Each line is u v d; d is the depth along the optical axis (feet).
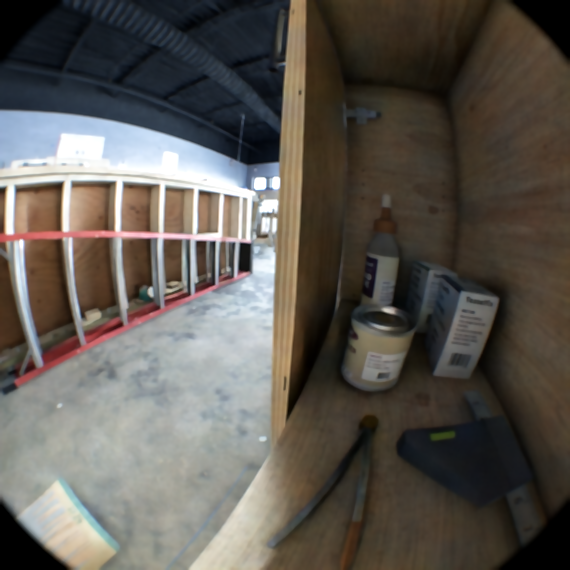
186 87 11.756
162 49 6.091
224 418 1.835
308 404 0.593
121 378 2.023
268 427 1.782
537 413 0.188
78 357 2.066
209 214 6.762
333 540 0.165
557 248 0.237
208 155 21.464
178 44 4.705
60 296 2.469
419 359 0.795
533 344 0.325
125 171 3.087
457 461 0.239
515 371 0.387
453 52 0.376
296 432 0.482
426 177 1.170
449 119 0.939
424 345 0.906
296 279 0.533
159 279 3.903
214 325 3.866
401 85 0.964
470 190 0.890
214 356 2.919
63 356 1.809
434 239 1.257
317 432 0.481
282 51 8.542
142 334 3.177
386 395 0.608
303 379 0.840
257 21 5.265
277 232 0.520
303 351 0.741
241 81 10.009
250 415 1.924
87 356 2.174
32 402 0.852
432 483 0.243
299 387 0.789
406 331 0.575
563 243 0.205
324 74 0.575
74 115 5.866
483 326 0.544
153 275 4.155
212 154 22.047
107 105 8.035
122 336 2.973
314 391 0.653
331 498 0.276
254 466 1.312
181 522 0.624
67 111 5.117
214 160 22.689
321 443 0.443
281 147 0.464
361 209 1.408
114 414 1.447
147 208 4.402
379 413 0.532
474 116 0.596
